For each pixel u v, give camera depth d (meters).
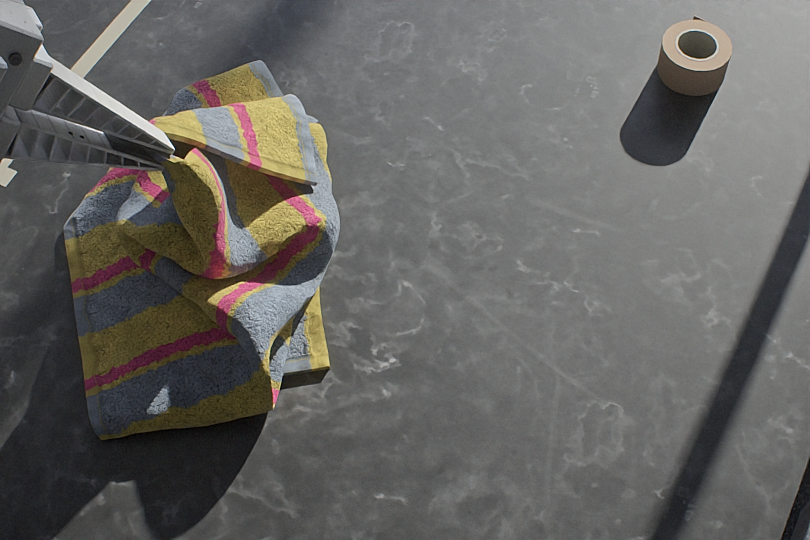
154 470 0.589
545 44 0.742
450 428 0.595
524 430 0.593
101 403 0.601
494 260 0.651
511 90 0.721
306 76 0.736
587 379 0.607
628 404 0.598
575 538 0.559
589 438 0.588
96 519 0.575
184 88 0.704
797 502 1.436
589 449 0.585
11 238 0.676
